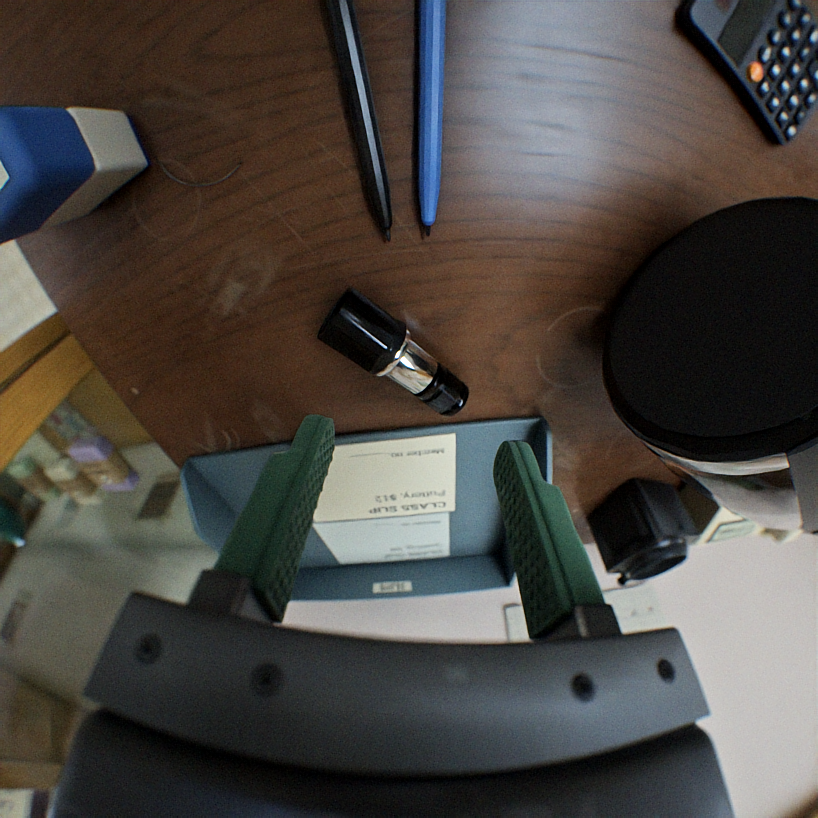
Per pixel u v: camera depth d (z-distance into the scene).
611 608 0.064
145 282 0.125
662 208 0.105
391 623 0.384
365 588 0.383
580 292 0.148
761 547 0.355
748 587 0.323
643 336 0.122
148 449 0.682
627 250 0.126
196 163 0.087
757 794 0.156
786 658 0.243
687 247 0.101
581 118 0.080
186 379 0.179
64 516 0.559
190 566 0.446
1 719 0.115
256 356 0.173
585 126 0.082
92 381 0.529
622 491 0.294
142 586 0.424
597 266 0.135
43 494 0.293
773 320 0.065
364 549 0.366
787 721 0.193
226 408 0.201
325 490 0.272
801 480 0.065
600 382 0.197
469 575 0.380
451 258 0.136
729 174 0.081
